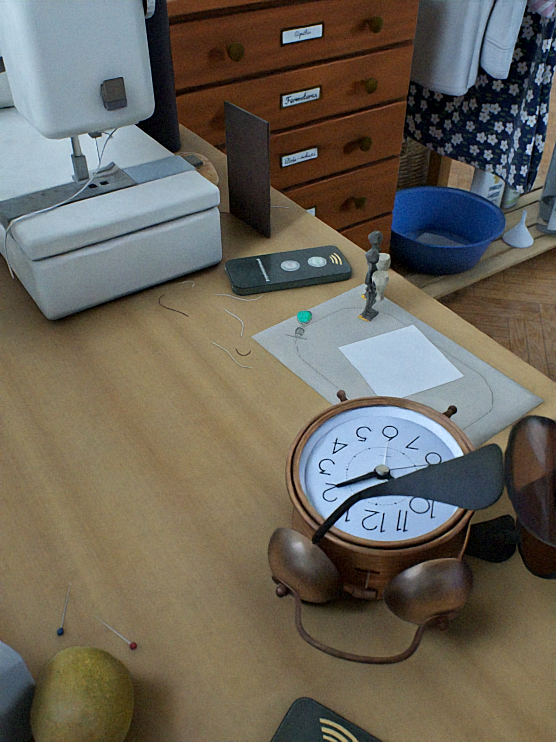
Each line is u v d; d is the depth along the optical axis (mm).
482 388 532
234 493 456
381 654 373
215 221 624
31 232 546
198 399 524
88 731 303
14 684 312
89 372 547
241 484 462
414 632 383
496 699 355
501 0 1310
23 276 599
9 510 445
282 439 493
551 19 1412
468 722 346
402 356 559
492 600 398
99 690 315
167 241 606
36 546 424
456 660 371
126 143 677
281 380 541
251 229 720
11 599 397
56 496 454
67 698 308
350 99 1295
